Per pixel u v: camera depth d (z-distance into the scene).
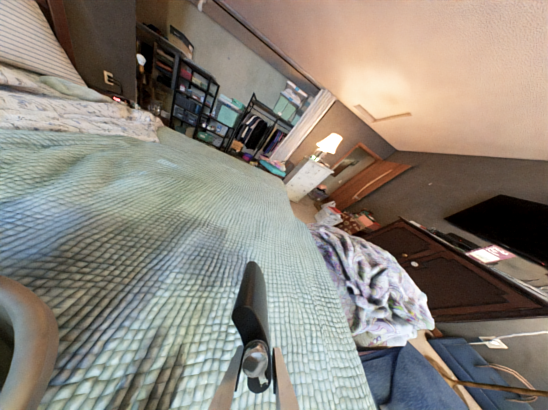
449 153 1.971
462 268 0.959
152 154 0.625
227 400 0.078
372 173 2.861
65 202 0.274
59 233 0.231
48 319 0.079
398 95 1.471
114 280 0.218
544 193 1.198
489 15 0.695
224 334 0.224
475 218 1.391
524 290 0.738
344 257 0.579
